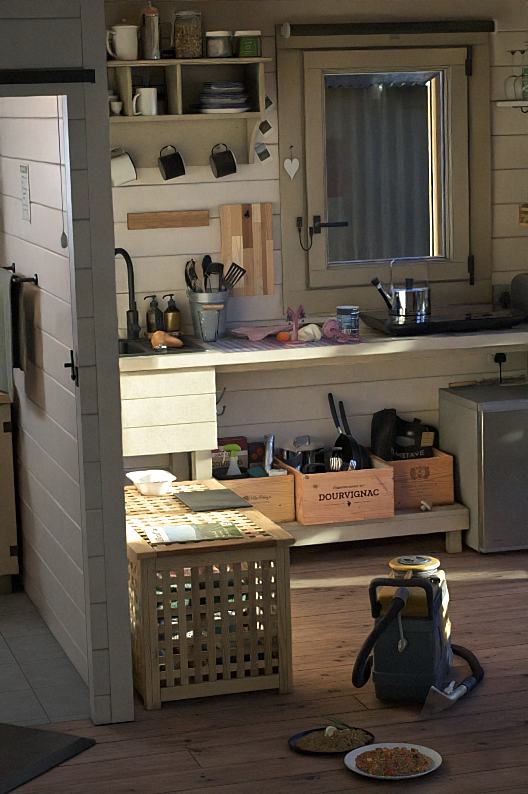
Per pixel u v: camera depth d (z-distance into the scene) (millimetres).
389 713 5631
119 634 5583
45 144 5997
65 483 6100
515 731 5439
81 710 5743
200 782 5109
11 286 6582
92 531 5514
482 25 7608
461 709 5648
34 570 6899
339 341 7175
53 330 6110
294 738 5398
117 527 5533
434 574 5849
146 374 6957
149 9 7132
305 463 7545
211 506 6206
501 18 7727
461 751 5288
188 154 7428
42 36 5264
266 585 5776
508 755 5247
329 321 7276
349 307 7365
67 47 5288
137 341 7366
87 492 5493
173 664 5795
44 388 6374
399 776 5092
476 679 5825
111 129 7328
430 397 7884
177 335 7405
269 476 7340
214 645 5757
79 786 5106
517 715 5580
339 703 5737
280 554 5770
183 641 5726
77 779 5162
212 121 7436
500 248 7875
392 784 5053
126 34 7090
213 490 6458
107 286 5419
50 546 6495
